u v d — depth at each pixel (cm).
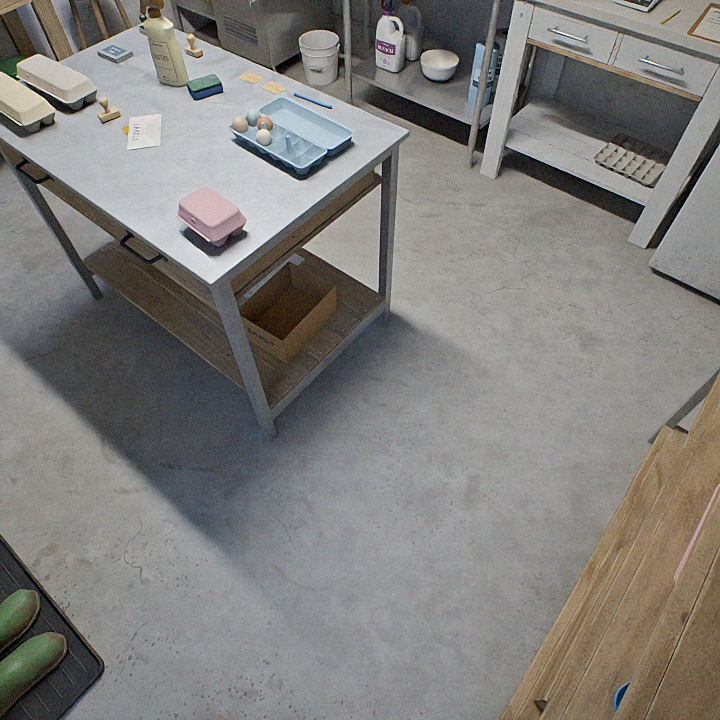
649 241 245.2
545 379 208.0
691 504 126.4
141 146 147.3
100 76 170.0
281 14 311.2
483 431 195.6
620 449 190.7
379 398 204.1
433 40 311.7
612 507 178.7
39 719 146.0
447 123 308.0
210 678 151.9
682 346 216.0
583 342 217.8
